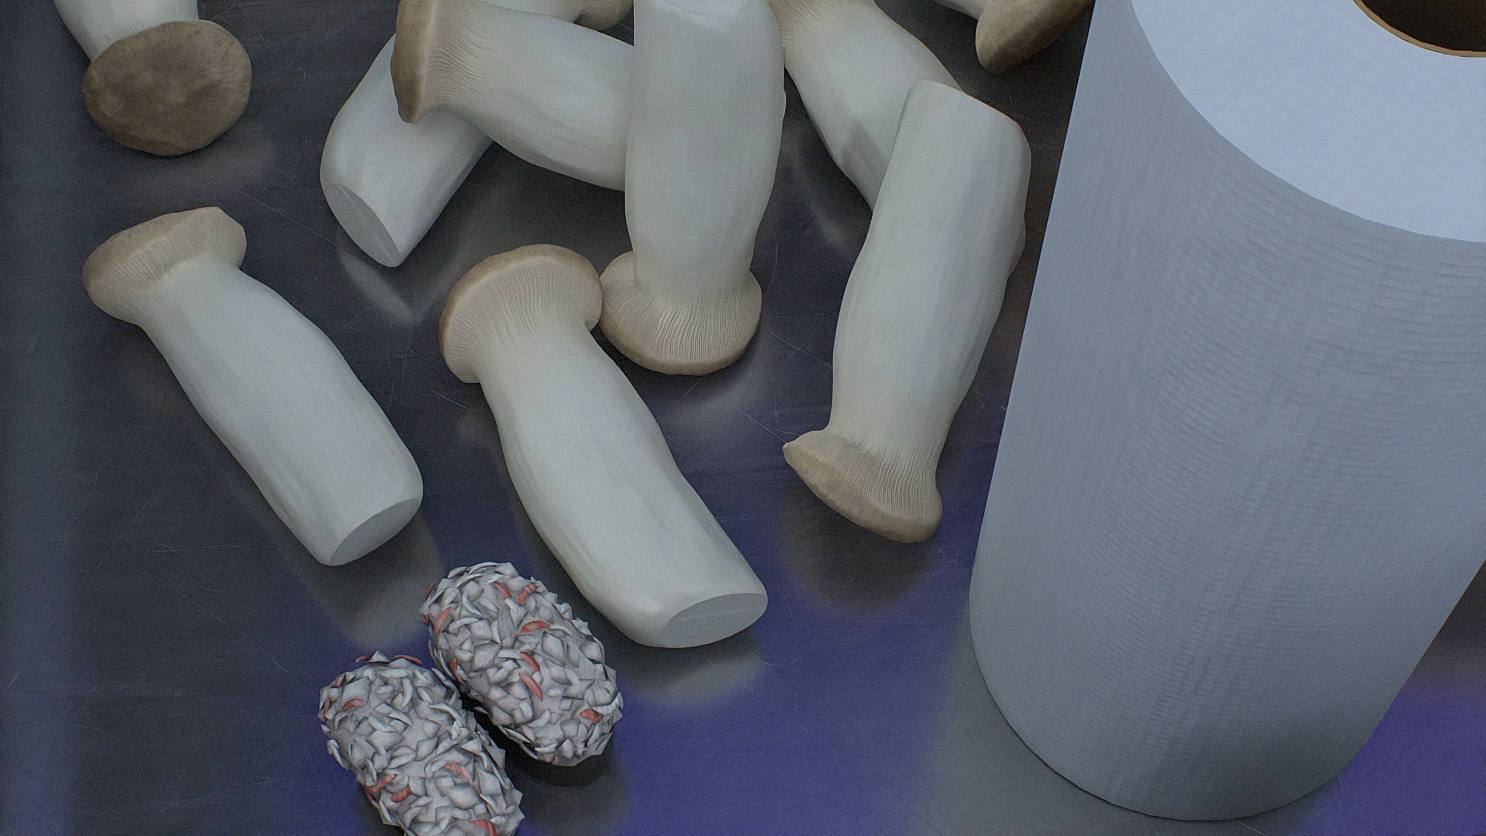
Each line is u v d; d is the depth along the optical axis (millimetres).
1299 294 411
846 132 686
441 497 668
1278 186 392
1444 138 394
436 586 657
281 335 647
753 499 669
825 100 691
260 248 702
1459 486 466
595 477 631
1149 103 409
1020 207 641
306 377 642
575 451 634
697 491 670
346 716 597
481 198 710
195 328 649
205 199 709
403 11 647
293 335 648
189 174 713
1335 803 632
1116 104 424
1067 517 532
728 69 620
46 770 633
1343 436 444
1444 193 389
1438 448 448
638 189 651
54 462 672
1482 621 655
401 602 654
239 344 644
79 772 633
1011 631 603
